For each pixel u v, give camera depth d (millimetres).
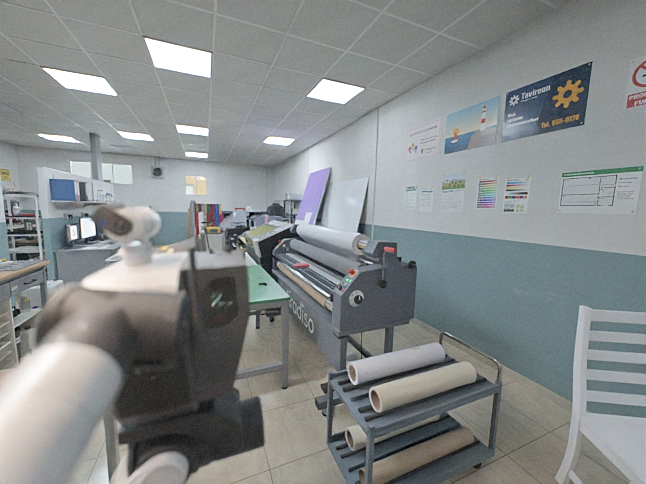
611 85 1793
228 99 3975
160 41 2572
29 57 2943
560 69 2044
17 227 6312
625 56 1730
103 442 1681
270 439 1732
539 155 2188
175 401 522
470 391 1445
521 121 2299
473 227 2744
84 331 292
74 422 229
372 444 1154
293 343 2963
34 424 209
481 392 1411
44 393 228
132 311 345
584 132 1926
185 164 9309
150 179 8961
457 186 2902
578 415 1382
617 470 1579
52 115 4910
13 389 226
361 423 1211
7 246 3144
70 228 4245
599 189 1858
